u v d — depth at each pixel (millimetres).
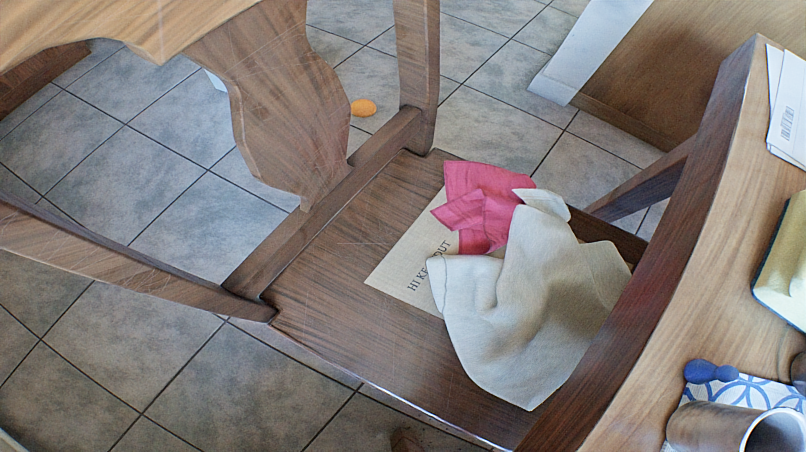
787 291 225
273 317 501
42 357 814
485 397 478
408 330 506
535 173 1133
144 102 1128
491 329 505
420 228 557
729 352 234
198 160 1064
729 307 247
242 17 196
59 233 178
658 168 608
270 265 420
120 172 1031
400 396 471
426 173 596
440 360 494
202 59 195
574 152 1175
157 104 1128
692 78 916
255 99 252
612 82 1077
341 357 485
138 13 143
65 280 899
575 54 1038
